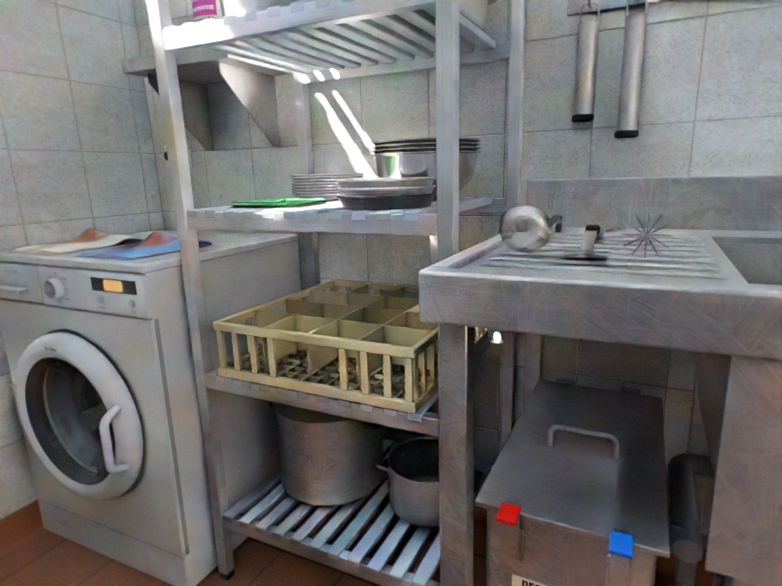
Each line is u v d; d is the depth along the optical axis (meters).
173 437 1.207
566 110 1.198
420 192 0.963
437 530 1.506
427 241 1.425
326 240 1.573
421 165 1.106
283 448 1.318
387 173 1.154
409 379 0.960
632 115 1.098
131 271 1.114
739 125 1.064
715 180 1.071
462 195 1.352
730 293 0.530
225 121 1.643
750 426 0.559
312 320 1.191
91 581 1.361
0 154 1.392
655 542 0.700
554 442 0.957
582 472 0.862
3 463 1.458
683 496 0.880
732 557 0.597
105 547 1.417
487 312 0.649
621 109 1.106
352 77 1.392
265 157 1.605
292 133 1.542
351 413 1.041
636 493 0.804
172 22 1.648
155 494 1.259
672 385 1.229
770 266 0.966
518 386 1.401
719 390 0.746
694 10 1.055
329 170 1.514
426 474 1.402
